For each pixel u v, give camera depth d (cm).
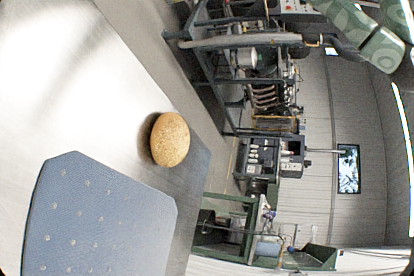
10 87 10.1
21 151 11.4
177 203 34.9
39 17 11.1
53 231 13.2
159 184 29.8
